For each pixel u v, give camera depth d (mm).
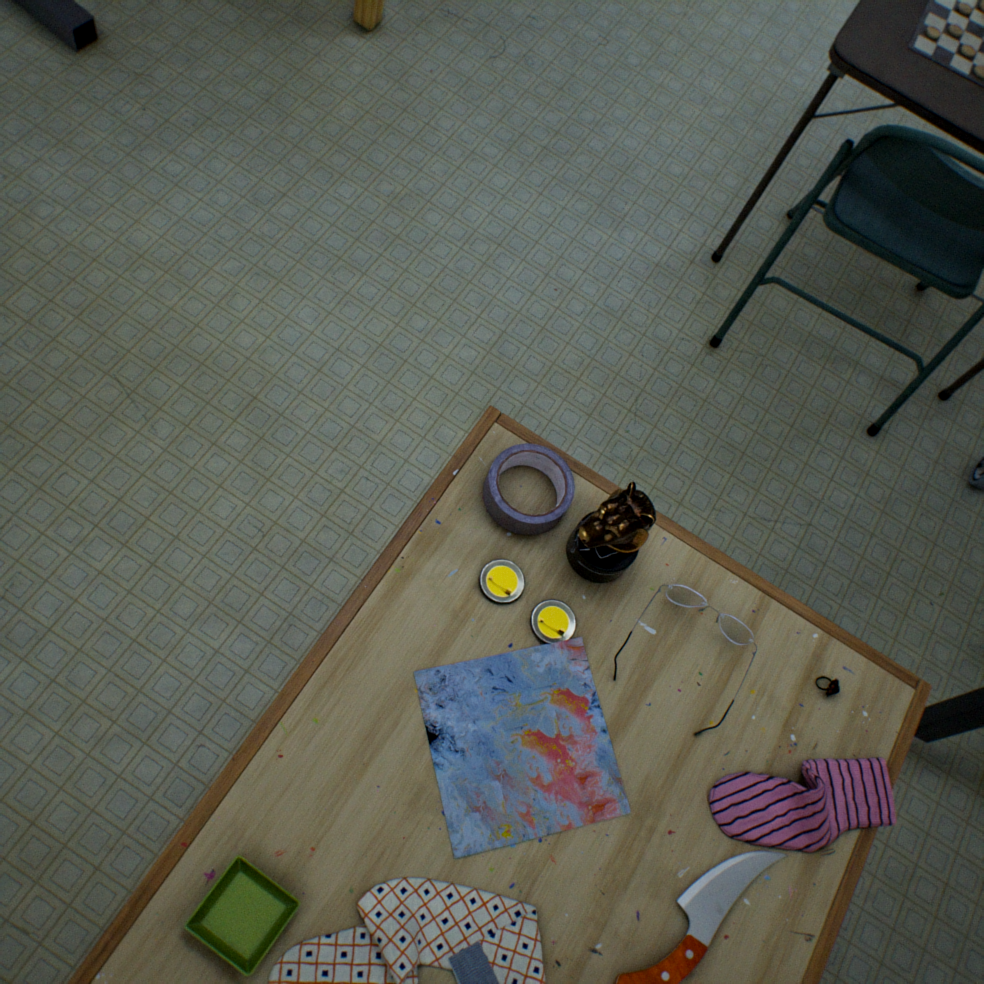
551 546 1295
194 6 2705
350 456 2238
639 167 2763
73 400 2171
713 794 1192
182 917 1042
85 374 2202
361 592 1222
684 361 2518
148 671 1966
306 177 2537
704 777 1206
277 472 2190
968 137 2008
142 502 2105
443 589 1244
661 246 2660
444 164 2639
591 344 2486
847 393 2571
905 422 2567
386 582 1234
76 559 2030
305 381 2296
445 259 2511
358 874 1090
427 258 2502
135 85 2557
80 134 2463
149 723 1926
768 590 1327
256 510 2145
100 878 1802
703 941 1120
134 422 2176
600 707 1217
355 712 1162
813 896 1172
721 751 1224
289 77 2664
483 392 2371
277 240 2442
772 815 1191
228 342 2300
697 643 1277
